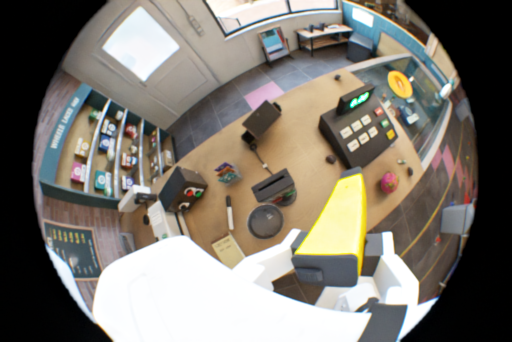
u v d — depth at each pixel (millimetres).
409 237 757
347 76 496
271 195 258
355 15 819
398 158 355
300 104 537
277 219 413
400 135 363
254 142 559
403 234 814
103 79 739
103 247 511
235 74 2003
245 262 58
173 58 1253
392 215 944
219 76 1909
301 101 539
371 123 366
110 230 679
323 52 1672
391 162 366
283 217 438
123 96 1213
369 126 368
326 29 1258
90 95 585
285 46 1592
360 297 219
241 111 1808
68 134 364
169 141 1992
